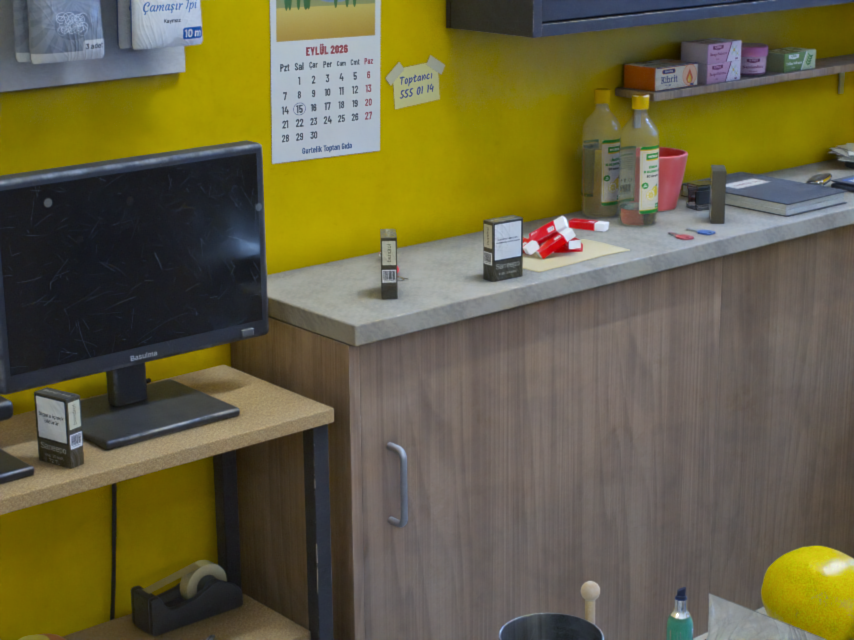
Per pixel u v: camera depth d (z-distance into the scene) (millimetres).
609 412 2609
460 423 2403
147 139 2298
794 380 2947
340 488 2309
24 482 1982
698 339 2715
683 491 2771
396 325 2260
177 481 2449
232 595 2380
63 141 2215
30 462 2046
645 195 2735
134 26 2143
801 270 2894
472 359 2392
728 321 2791
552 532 2581
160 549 2454
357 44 2496
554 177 2825
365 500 2315
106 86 2240
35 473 2010
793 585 1191
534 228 2751
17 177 2008
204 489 2483
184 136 2335
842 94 3297
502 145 2732
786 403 2945
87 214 2072
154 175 2123
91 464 2037
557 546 2595
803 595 1182
